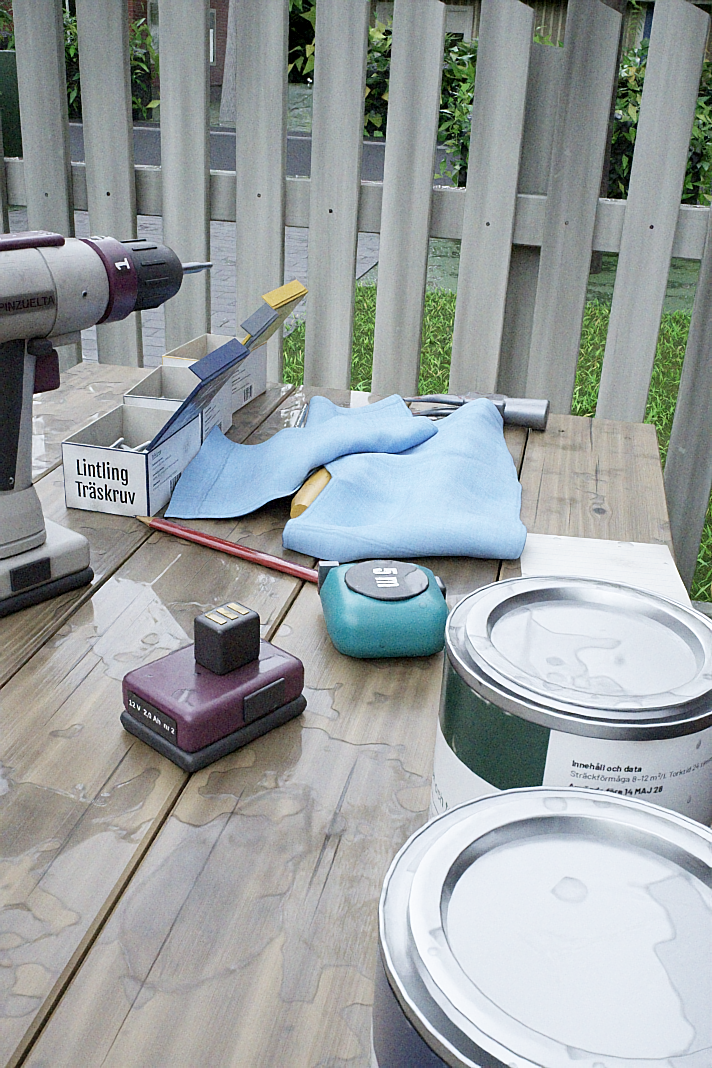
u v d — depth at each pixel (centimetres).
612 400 152.3
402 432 83.9
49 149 155.4
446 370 400.9
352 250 151.8
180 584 64.7
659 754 33.2
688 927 25.3
